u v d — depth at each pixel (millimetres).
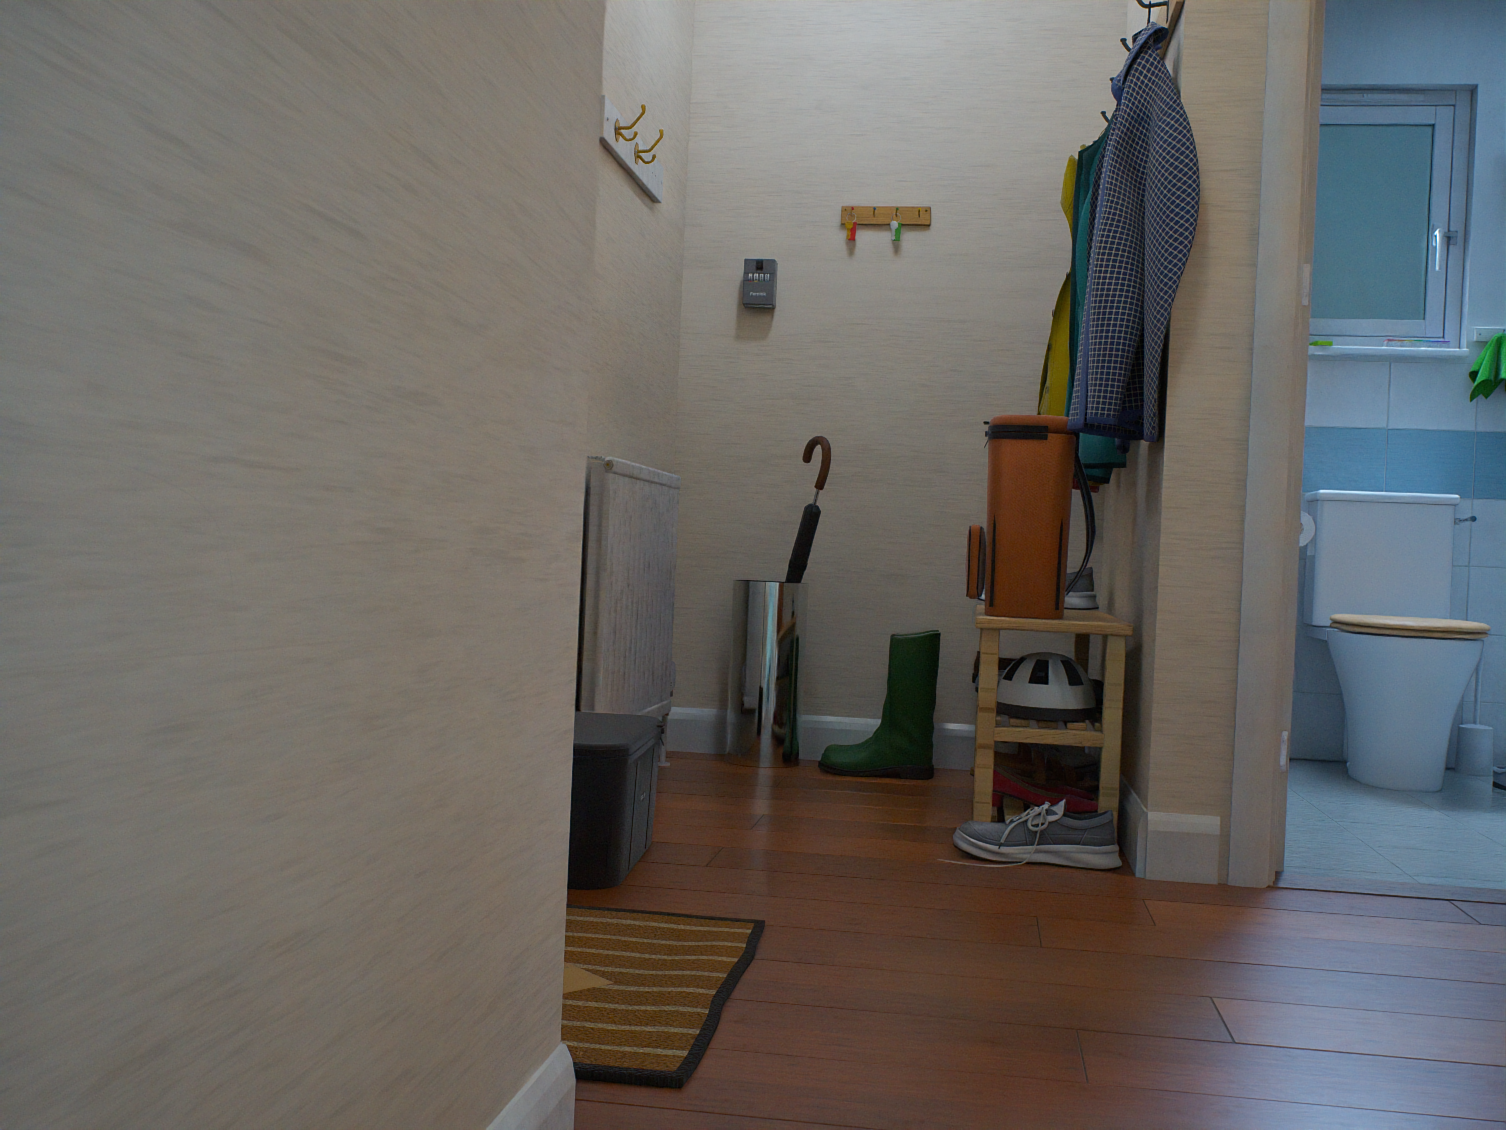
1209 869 2711
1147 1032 1824
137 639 626
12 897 552
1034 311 4046
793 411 4141
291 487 760
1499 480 4541
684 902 2389
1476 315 4555
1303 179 2698
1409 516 4394
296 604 771
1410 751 4019
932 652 3831
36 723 561
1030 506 2955
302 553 775
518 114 1091
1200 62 2723
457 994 1046
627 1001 1837
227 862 712
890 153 4100
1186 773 2731
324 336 790
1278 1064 1726
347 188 809
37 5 543
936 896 2511
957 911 2409
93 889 603
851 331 4117
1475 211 4555
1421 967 2188
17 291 539
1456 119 4614
